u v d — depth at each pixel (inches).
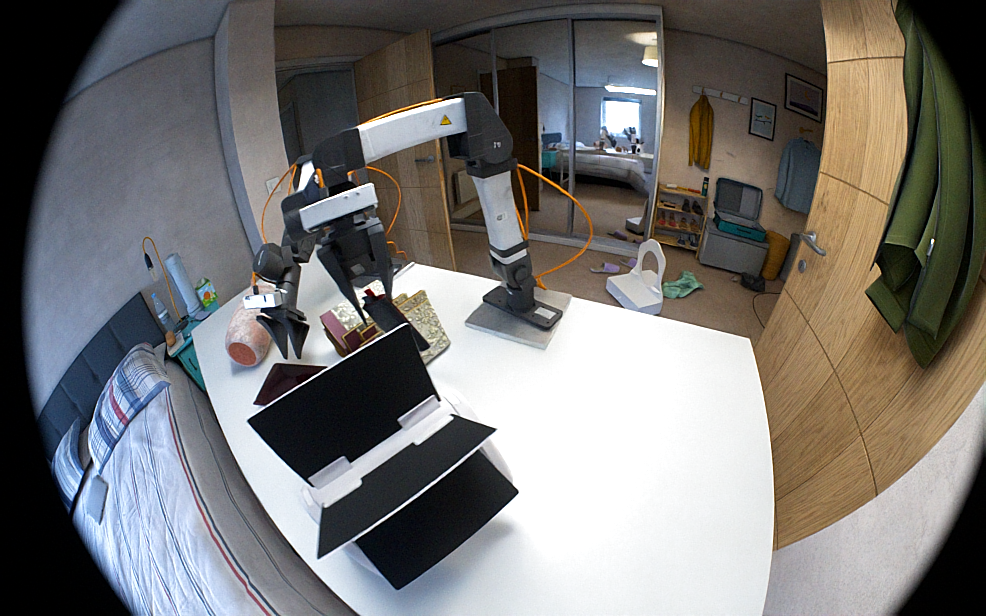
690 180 97.20
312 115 96.37
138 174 17.82
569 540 11.05
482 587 9.04
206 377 18.63
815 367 19.25
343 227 11.53
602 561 9.83
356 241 12.37
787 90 53.73
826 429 14.62
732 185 88.25
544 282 91.33
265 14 22.66
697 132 81.84
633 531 10.93
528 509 12.71
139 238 22.62
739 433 14.40
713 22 47.45
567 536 11.25
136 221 20.80
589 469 14.46
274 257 17.28
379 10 50.12
